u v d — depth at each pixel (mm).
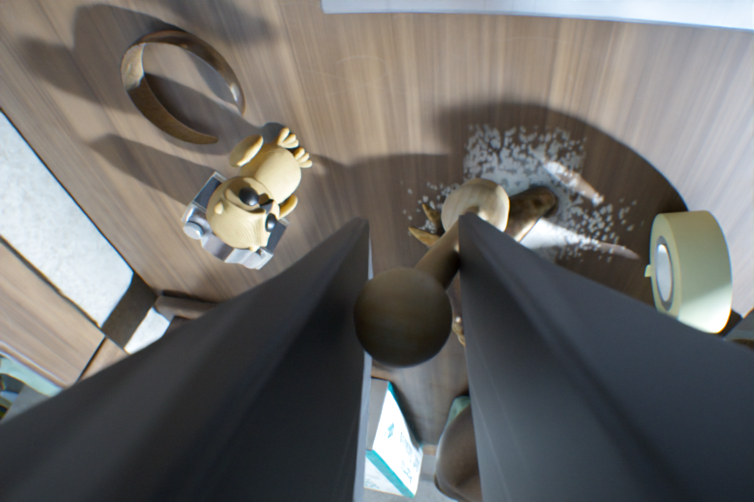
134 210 279
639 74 138
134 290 380
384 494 731
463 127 173
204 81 184
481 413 53
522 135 169
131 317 378
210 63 164
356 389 54
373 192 214
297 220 246
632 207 182
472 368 59
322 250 52
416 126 178
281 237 239
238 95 179
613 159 167
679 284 148
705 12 110
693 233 150
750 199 163
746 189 160
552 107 157
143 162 238
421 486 731
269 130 198
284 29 157
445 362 342
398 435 424
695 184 165
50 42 184
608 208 186
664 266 182
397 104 172
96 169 254
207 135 207
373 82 167
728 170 156
